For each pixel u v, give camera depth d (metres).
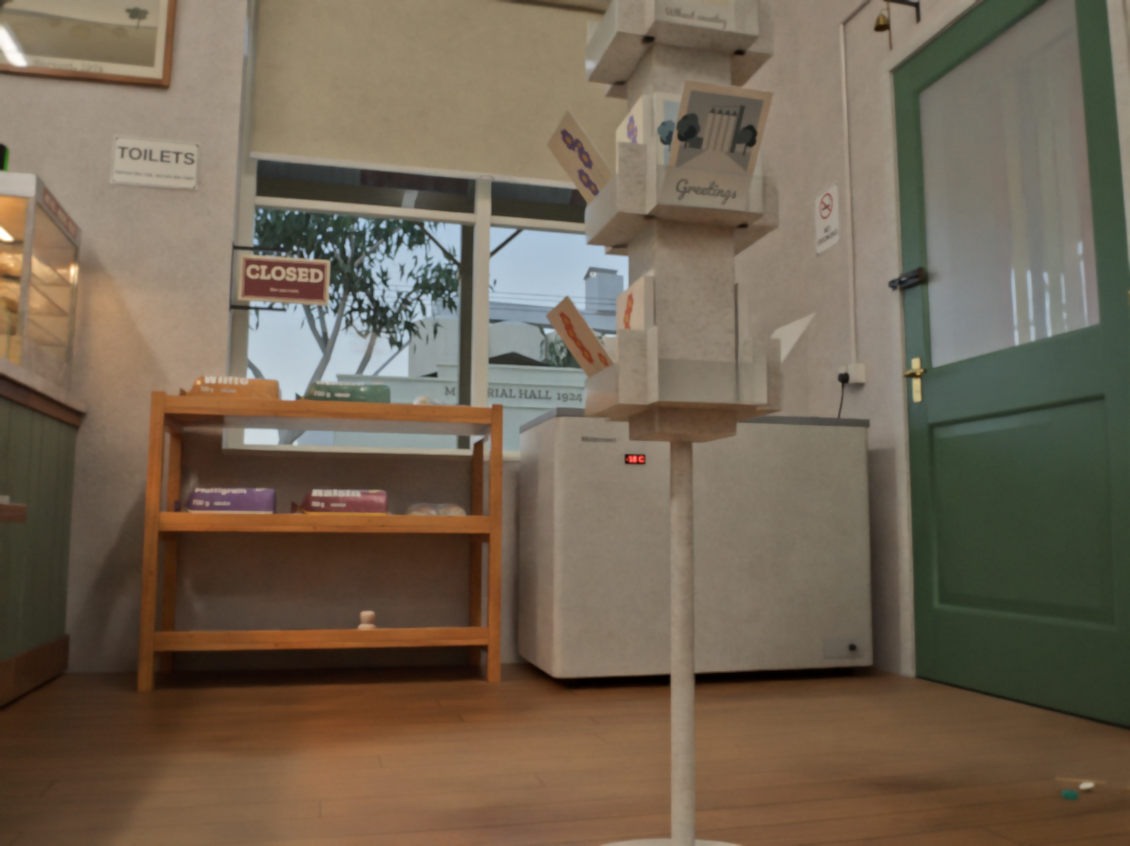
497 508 3.076
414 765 1.948
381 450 3.592
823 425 3.180
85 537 3.150
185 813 1.591
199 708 2.525
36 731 2.196
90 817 1.554
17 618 2.595
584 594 2.906
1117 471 2.335
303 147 3.580
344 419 2.998
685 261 1.290
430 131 3.714
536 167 3.811
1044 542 2.578
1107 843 1.439
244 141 3.582
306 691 2.818
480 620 3.409
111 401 3.217
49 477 2.872
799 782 1.825
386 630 2.948
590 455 2.958
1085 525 2.436
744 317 1.302
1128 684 2.273
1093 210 2.434
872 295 3.450
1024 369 2.673
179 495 3.202
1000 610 2.751
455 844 1.457
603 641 2.906
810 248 3.914
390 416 3.022
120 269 3.269
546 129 3.840
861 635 3.132
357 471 3.405
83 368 3.205
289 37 3.613
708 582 3.014
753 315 3.874
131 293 3.270
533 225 3.855
